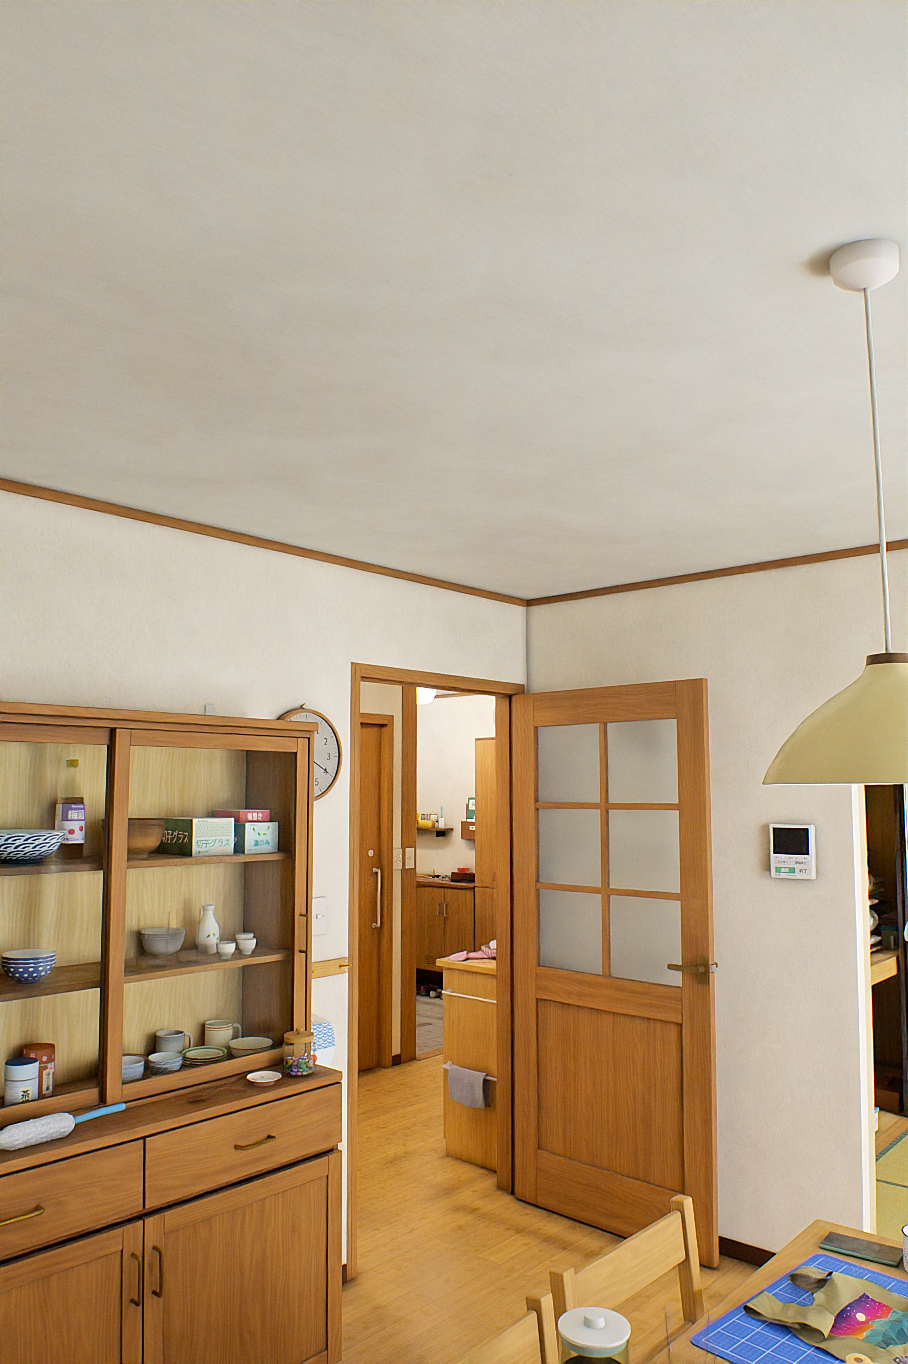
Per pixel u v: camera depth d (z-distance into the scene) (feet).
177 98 3.861
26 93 3.806
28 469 8.439
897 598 10.874
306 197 4.551
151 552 9.819
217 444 7.870
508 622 14.100
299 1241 8.659
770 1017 11.455
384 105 3.920
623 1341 4.225
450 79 3.770
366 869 19.939
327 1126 8.978
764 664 11.879
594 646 13.572
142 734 8.410
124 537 9.602
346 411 7.194
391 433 7.646
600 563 12.057
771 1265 6.354
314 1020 10.929
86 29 3.478
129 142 4.129
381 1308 10.371
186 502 9.463
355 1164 11.201
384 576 12.282
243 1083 8.759
